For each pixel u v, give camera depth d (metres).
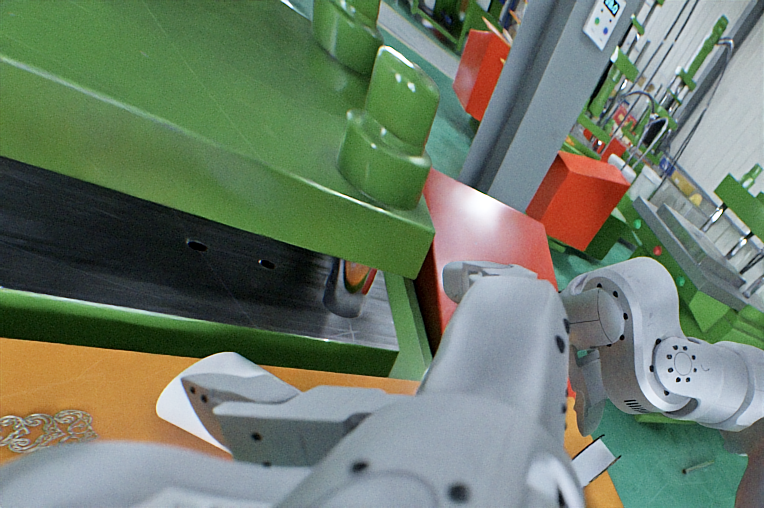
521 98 2.178
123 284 0.319
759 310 2.189
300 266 0.435
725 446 0.341
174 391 0.250
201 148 0.261
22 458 0.060
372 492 0.051
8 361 0.255
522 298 0.119
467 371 0.096
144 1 0.308
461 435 0.066
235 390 0.114
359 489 0.051
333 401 0.112
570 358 0.311
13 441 0.235
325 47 0.454
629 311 0.228
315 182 0.298
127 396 0.276
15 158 0.240
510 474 0.063
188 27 0.321
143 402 0.278
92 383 0.270
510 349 0.101
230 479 0.062
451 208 0.728
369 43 0.460
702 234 2.243
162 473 0.059
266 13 0.420
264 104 0.320
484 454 0.064
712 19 7.103
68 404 0.257
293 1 3.277
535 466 0.092
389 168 0.316
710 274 1.909
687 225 2.065
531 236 0.867
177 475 0.059
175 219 0.381
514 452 0.069
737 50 6.703
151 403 0.280
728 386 0.262
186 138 0.255
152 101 0.251
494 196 2.183
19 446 0.235
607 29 1.744
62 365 0.268
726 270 1.988
